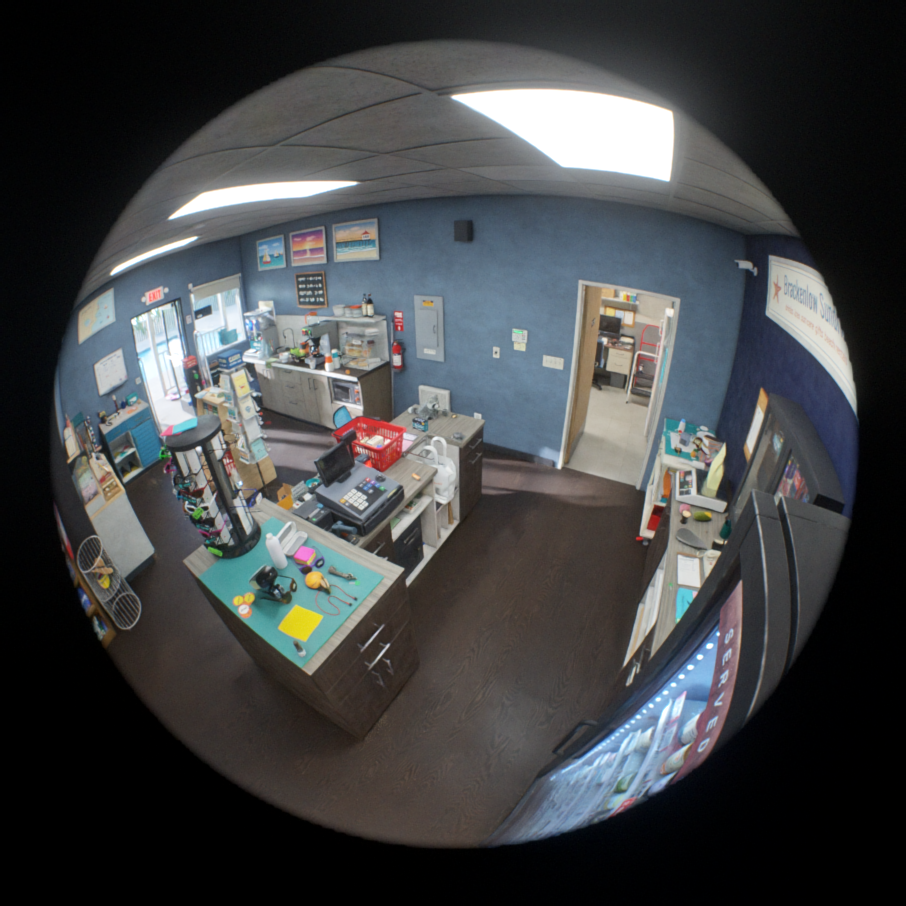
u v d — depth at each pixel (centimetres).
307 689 151.1
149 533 317.9
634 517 349.3
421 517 299.3
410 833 112.8
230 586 154.3
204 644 221.3
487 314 380.7
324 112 66.5
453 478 297.0
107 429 340.4
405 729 187.1
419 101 68.9
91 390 332.5
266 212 280.3
